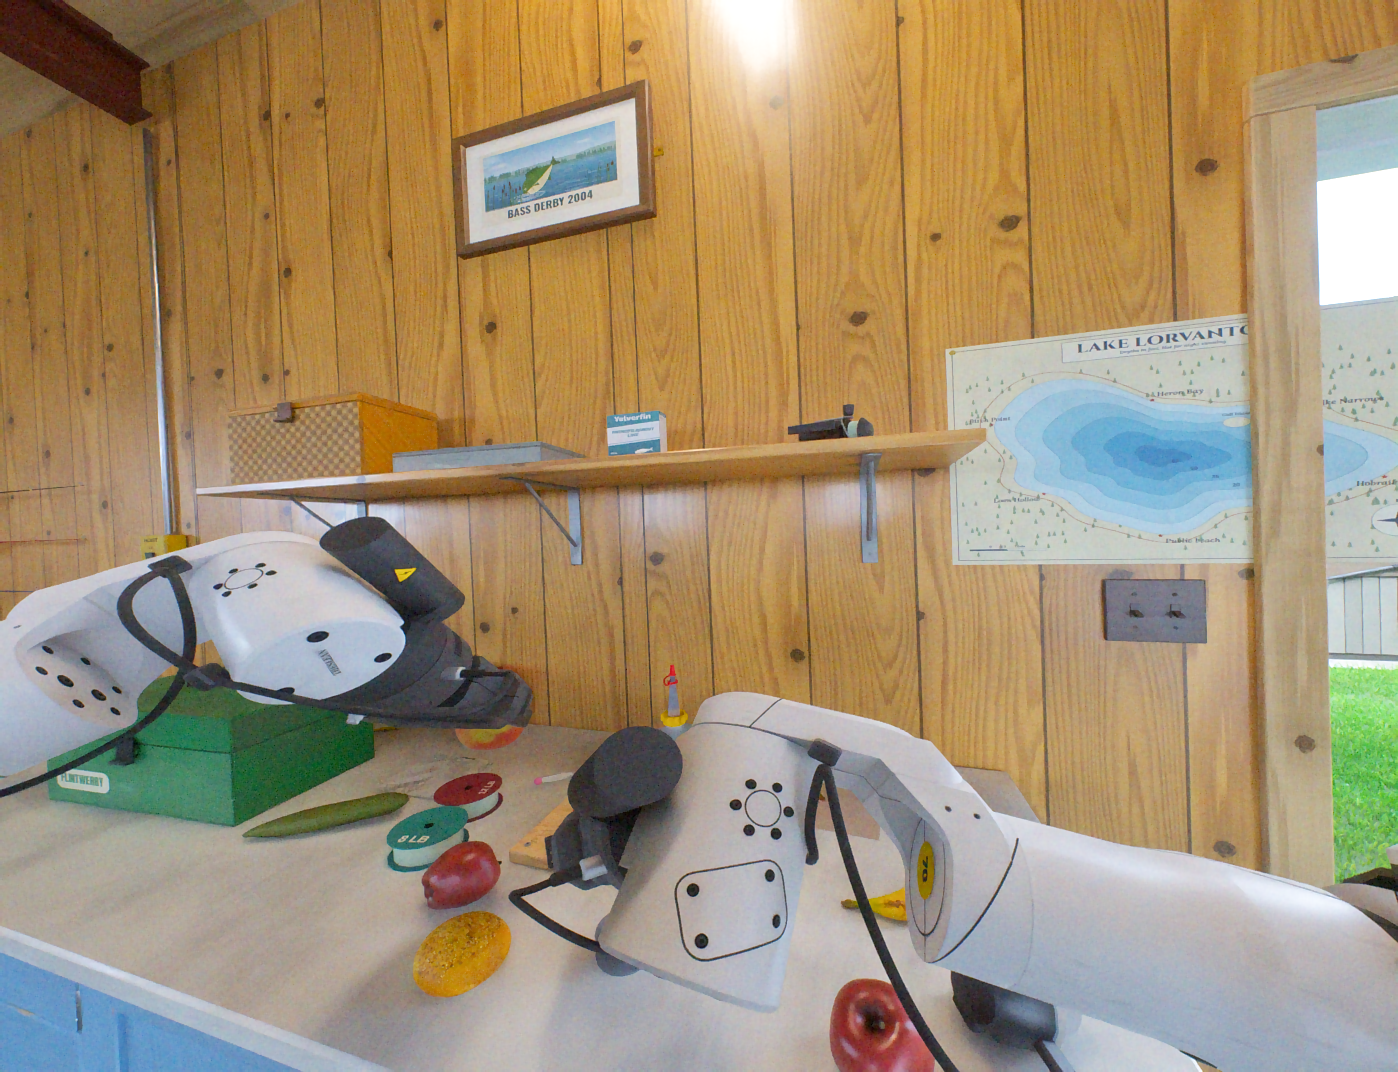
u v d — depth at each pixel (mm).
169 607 247
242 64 1129
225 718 618
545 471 677
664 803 194
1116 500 673
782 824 181
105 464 1309
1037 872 162
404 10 995
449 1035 351
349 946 431
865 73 752
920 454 602
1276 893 159
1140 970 144
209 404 1188
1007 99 699
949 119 721
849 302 766
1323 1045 131
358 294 1047
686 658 857
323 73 1060
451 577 996
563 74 897
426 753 822
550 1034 350
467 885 460
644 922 155
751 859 168
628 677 889
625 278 872
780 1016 359
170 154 1206
